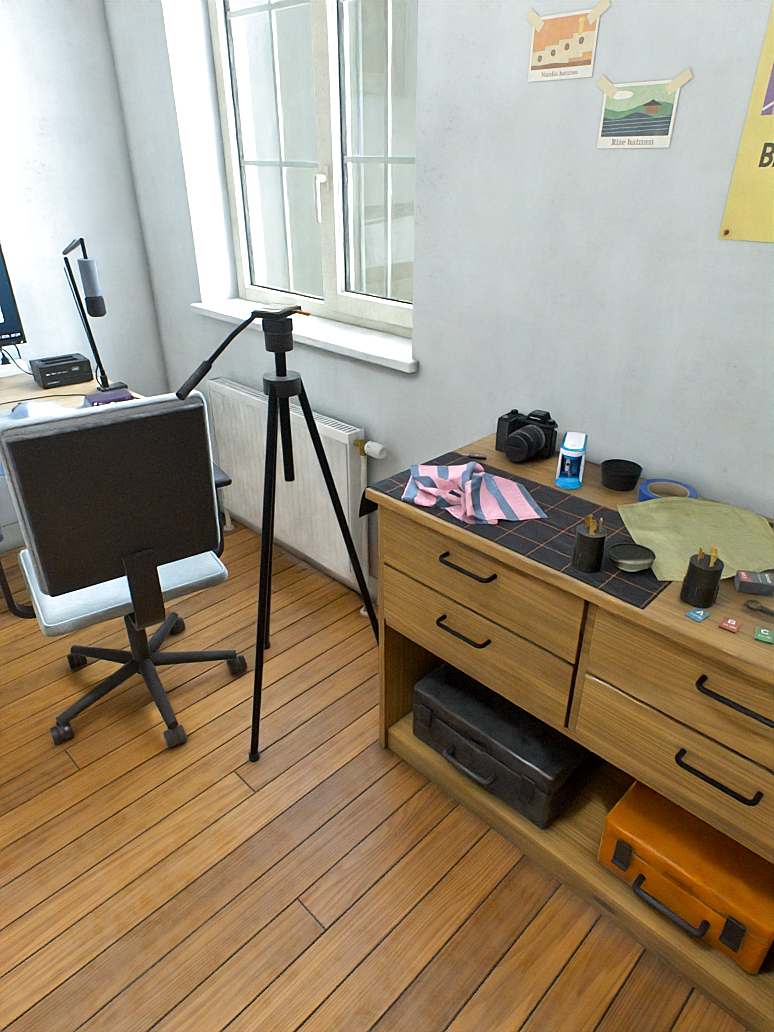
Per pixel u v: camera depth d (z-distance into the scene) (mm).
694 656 1068
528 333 1627
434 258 1750
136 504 1539
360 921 1458
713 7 1162
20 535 2810
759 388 1308
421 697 1729
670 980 1360
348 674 2134
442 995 1334
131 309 2822
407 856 1589
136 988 1349
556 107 1401
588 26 1306
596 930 1442
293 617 2394
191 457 1558
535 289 1574
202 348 2729
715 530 1316
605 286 1454
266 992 1340
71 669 2162
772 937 1247
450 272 1729
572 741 1579
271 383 1551
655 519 1355
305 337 2173
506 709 1668
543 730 1608
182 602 2476
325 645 2259
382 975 1365
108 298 2741
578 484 1488
